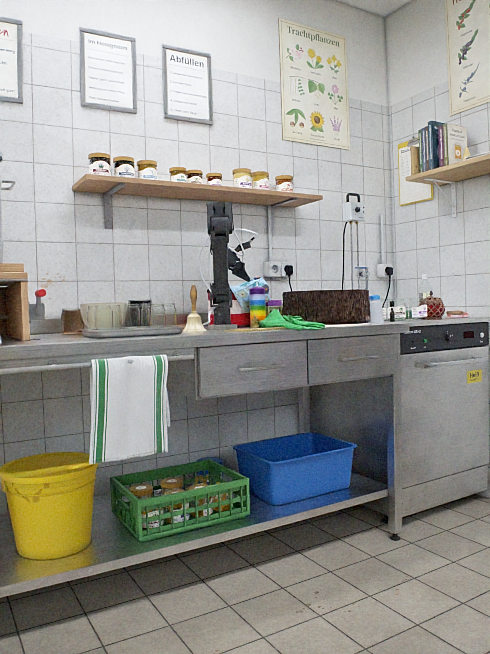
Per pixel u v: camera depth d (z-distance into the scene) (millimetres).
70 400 2138
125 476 1963
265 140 2569
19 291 1600
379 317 2114
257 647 1468
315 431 2649
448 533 2161
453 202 2624
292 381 1837
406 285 2920
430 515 2356
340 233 2804
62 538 1602
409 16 2793
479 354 2437
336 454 2110
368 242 2901
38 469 1661
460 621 1547
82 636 1534
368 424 2324
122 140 2224
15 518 1600
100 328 1786
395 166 2944
